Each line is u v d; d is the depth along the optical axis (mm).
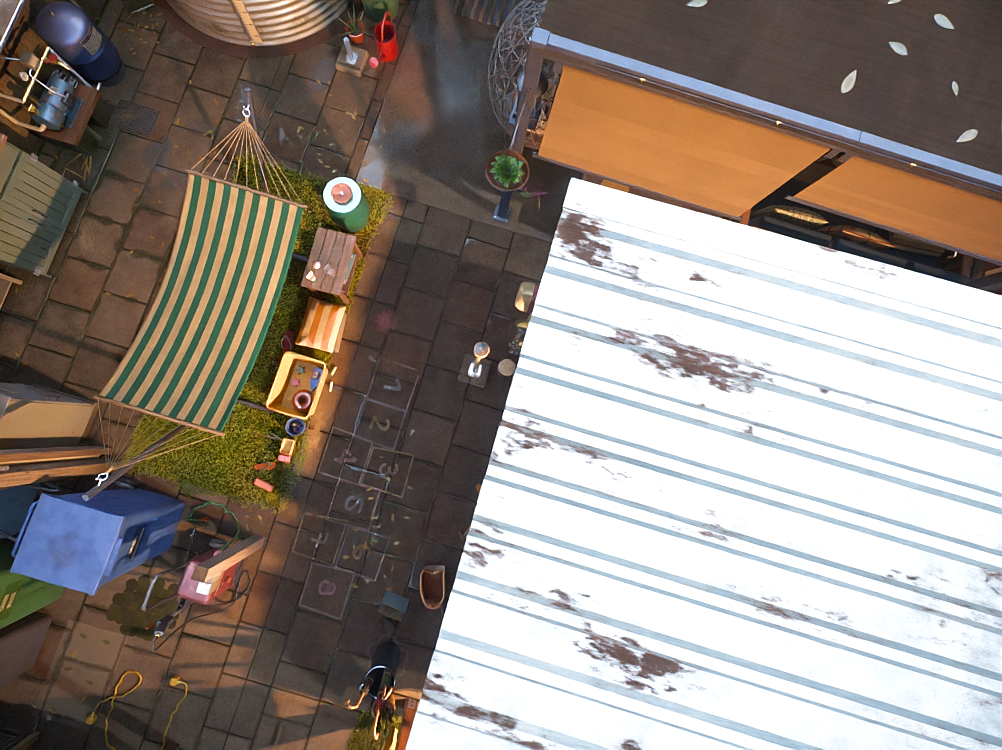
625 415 1754
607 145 3170
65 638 3951
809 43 2571
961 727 1611
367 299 4425
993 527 1702
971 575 1680
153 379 3535
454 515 4239
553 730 1612
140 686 3941
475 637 1651
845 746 1606
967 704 1624
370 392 4326
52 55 3853
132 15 4614
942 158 2554
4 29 3704
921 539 1672
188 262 3732
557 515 1706
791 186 4359
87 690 3914
